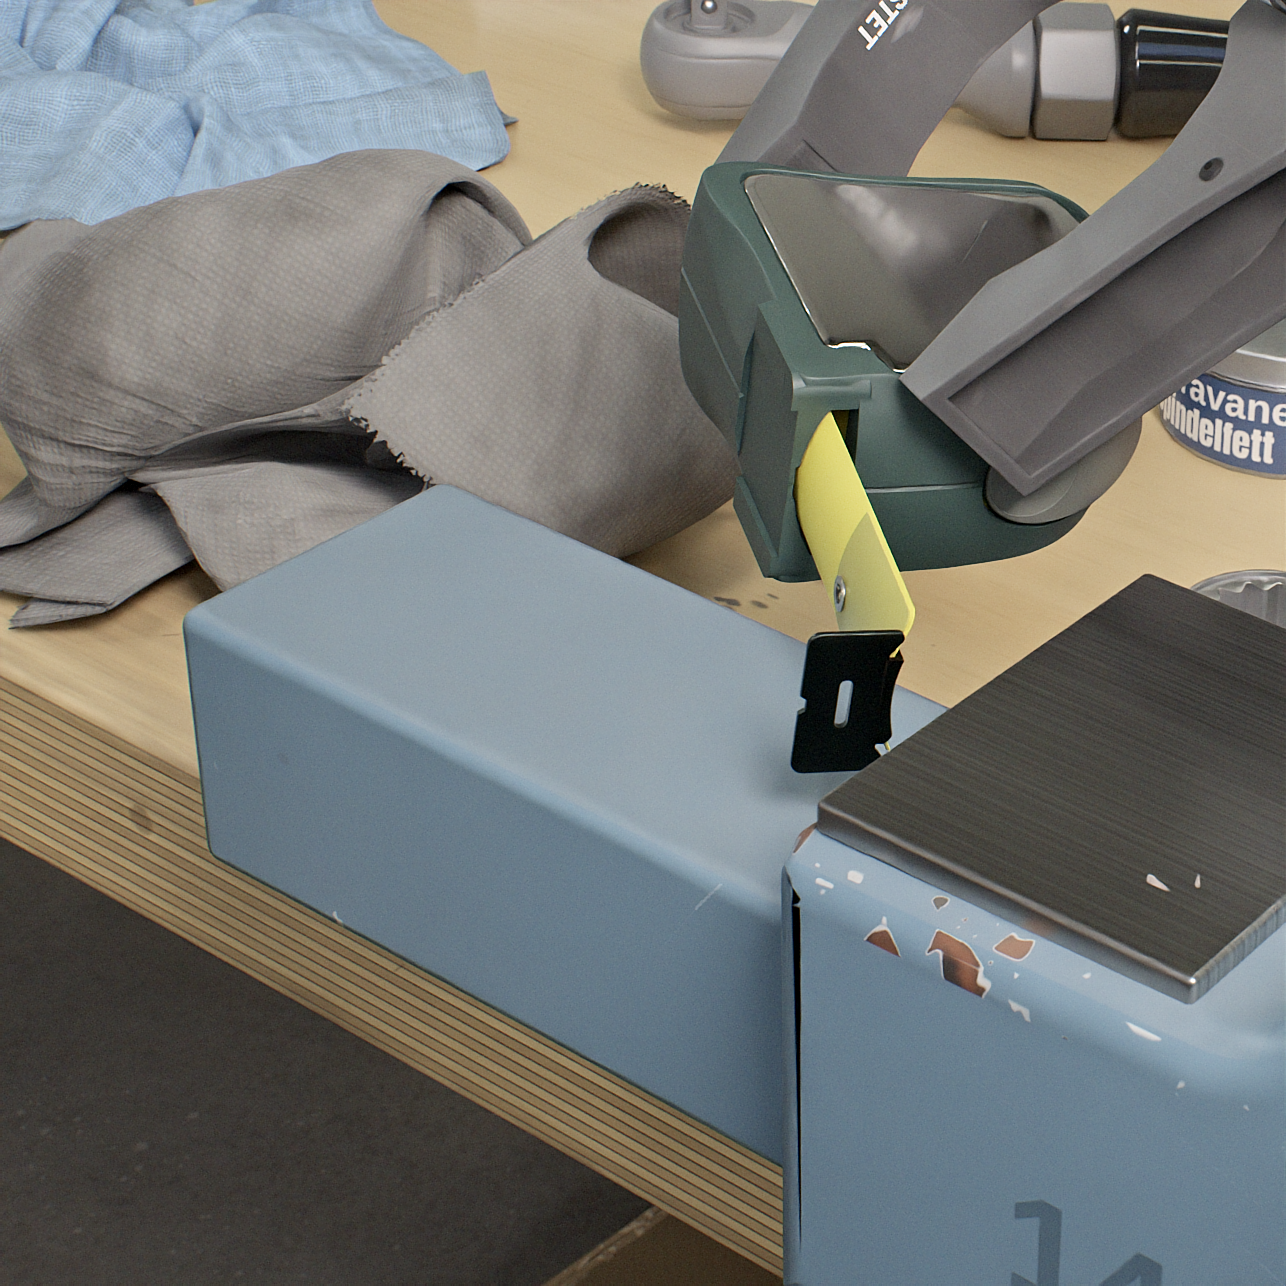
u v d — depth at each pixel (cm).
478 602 48.1
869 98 54.2
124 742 64.8
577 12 100.4
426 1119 180.4
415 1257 171.0
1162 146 93.9
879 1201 40.5
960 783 39.6
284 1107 180.7
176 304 67.4
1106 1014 36.8
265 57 90.5
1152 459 77.1
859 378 46.5
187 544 68.7
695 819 43.5
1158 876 38.1
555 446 66.4
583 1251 171.9
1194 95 92.5
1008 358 46.8
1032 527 49.3
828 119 53.4
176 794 64.4
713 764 44.7
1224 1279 37.1
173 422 68.5
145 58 90.3
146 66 90.4
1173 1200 37.1
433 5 100.1
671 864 42.9
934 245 50.6
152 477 69.5
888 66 54.3
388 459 71.1
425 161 69.2
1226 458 76.6
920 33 54.6
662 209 72.9
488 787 44.6
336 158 69.2
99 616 68.4
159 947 192.5
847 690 46.5
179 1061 183.7
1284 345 75.3
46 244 69.9
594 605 48.2
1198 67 92.3
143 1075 182.5
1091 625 43.0
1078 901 37.6
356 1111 180.7
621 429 67.0
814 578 48.1
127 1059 183.7
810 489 46.4
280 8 93.8
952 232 51.1
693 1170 59.0
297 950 64.0
